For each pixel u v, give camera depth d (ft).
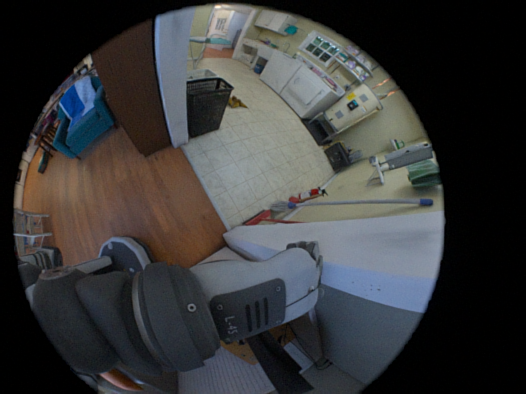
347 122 3.116
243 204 3.809
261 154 4.107
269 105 4.565
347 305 0.443
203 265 0.222
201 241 3.450
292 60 2.099
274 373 0.317
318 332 0.922
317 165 4.939
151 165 3.186
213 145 3.696
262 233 1.710
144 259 2.414
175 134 2.778
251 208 3.865
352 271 0.359
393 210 0.723
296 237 1.021
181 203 3.375
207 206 3.547
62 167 1.752
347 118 2.907
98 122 1.736
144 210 3.095
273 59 2.709
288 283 0.188
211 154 3.662
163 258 3.156
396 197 0.742
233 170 3.802
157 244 3.141
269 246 1.193
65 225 1.988
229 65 4.391
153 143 2.816
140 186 3.084
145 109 1.578
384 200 0.872
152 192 3.177
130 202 2.984
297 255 0.221
